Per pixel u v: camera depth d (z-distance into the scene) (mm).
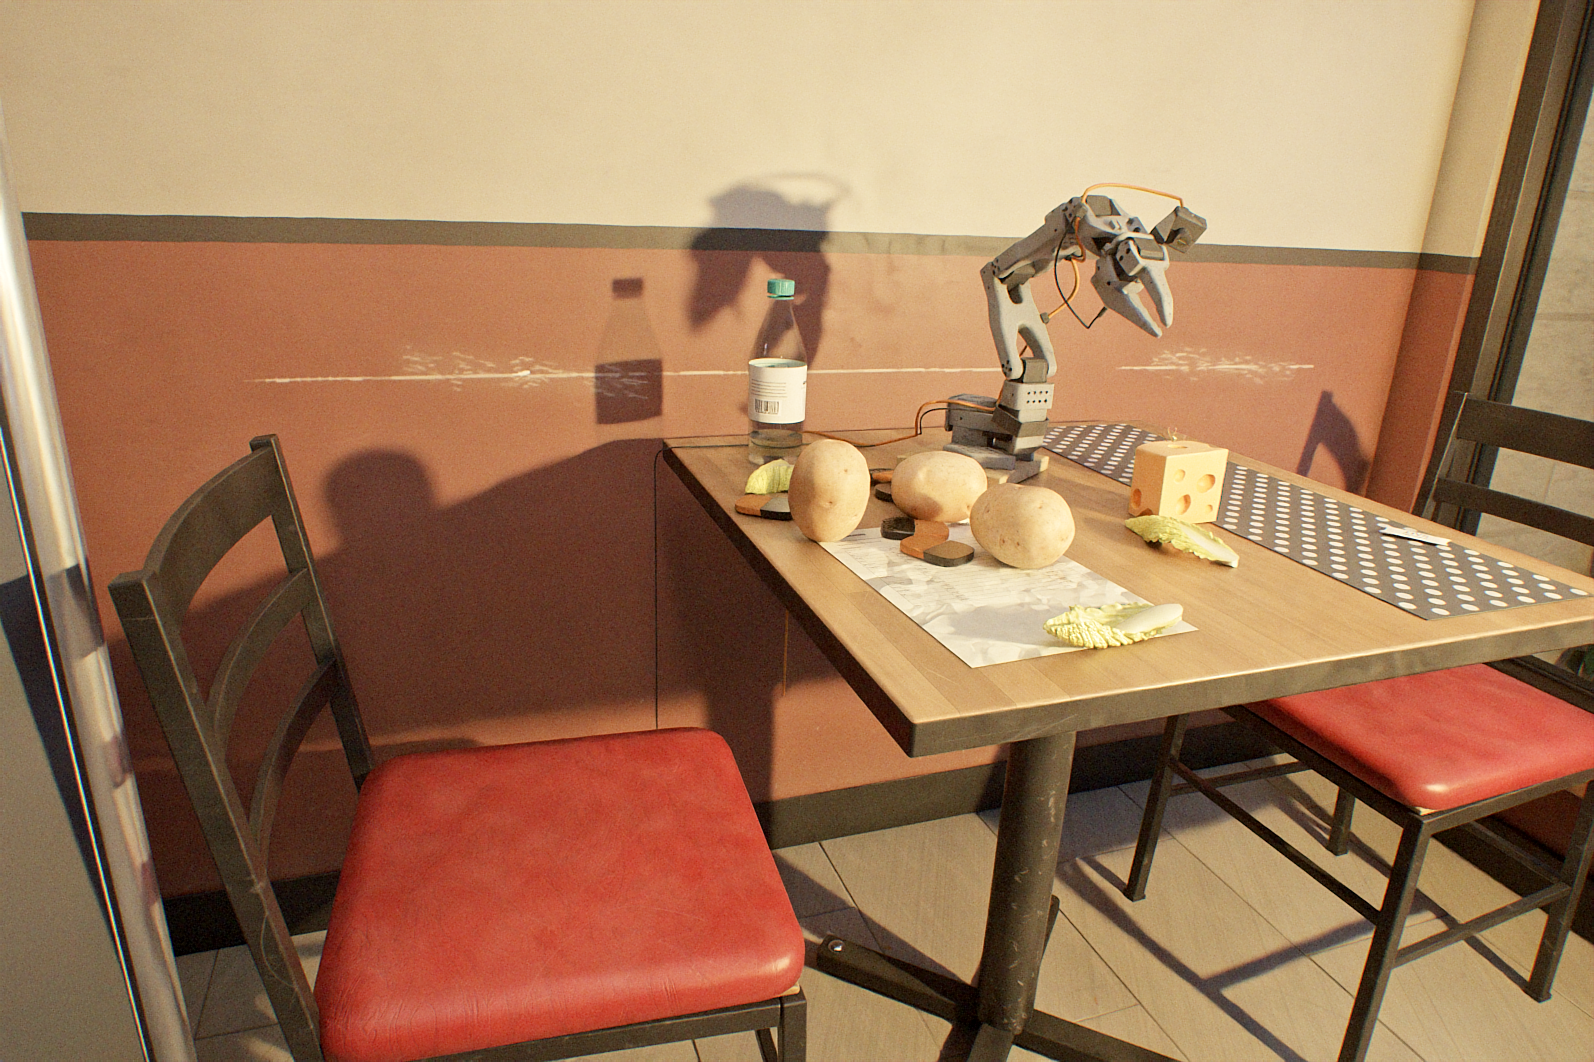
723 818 993
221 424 1194
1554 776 1192
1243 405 1714
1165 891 1618
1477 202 1632
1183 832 1773
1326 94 1567
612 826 962
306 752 1359
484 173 1202
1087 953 1476
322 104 1122
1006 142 1413
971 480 974
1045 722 666
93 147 1063
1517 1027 1361
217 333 1161
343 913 845
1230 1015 1370
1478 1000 1408
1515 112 1577
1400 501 1813
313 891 1424
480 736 1438
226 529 826
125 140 1070
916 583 849
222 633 1272
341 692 1018
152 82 1062
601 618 1442
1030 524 844
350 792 1399
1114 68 1432
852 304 1415
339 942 812
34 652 644
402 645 1356
